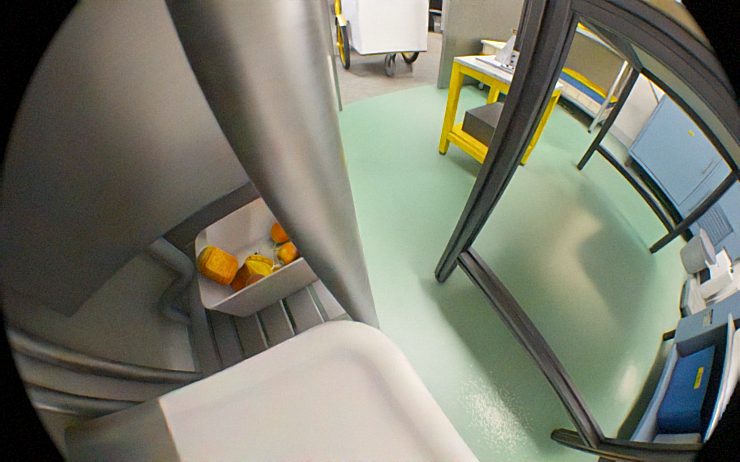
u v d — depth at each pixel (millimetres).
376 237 793
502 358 564
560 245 748
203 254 419
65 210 66
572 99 1257
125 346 261
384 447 75
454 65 637
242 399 85
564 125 1267
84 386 105
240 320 512
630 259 684
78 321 156
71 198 68
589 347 532
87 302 197
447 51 1167
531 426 437
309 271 500
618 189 926
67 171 55
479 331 614
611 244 734
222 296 480
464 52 1218
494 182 311
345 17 1333
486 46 1125
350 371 95
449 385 539
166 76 80
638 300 578
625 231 767
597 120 1126
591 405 421
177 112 104
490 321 626
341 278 140
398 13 1039
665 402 220
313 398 88
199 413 77
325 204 81
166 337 418
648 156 820
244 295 423
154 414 67
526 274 697
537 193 889
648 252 691
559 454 358
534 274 695
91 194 84
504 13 989
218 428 74
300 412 84
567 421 416
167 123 104
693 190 518
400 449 75
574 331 572
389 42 1223
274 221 608
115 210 110
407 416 81
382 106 1280
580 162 963
